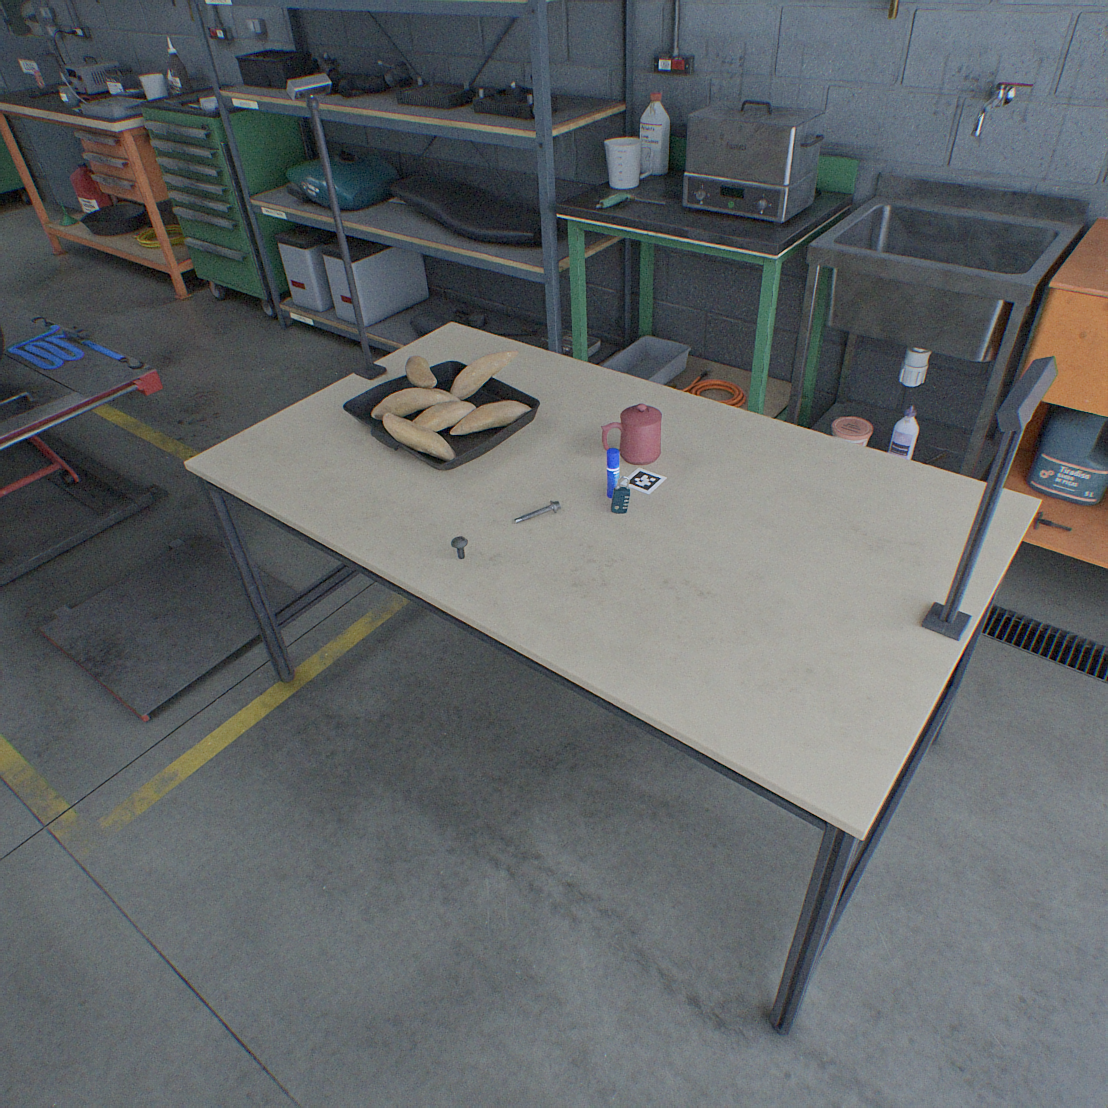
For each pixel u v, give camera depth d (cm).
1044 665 217.8
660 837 184.4
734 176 235.4
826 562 144.4
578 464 172.7
